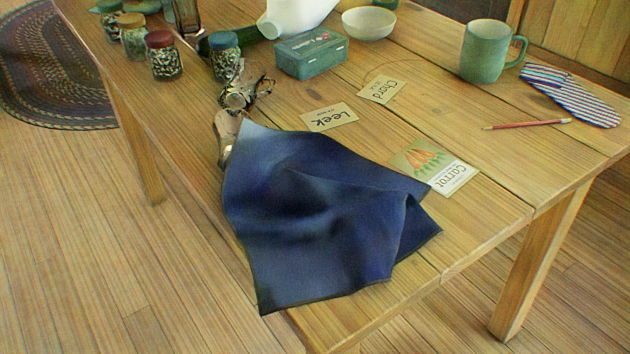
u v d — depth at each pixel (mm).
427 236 612
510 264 1490
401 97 873
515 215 648
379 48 1018
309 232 609
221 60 891
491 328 1306
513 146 759
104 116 2145
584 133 780
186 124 825
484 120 813
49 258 1550
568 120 799
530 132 785
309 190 657
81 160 1924
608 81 2173
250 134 707
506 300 1205
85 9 1213
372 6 1072
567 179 698
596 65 2202
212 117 840
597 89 878
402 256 598
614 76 2154
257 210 661
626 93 2129
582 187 913
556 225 975
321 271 584
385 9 1060
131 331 1346
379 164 731
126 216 1684
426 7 2926
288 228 604
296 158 744
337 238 609
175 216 1678
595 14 2113
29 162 1922
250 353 1289
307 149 748
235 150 669
